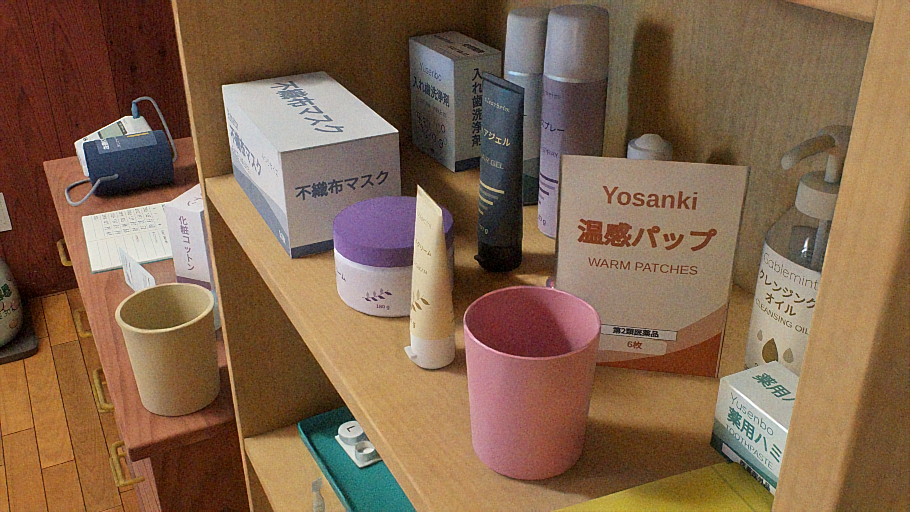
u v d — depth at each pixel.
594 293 0.567
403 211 0.672
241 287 0.947
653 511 0.465
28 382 2.429
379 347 0.618
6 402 2.353
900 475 0.217
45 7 2.496
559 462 0.497
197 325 1.040
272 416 1.035
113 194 1.650
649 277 0.553
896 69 0.169
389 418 0.550
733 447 0.505
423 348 0.587
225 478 1.127
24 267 2.770
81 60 2.596
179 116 2.793
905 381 0.199
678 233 0.537
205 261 1.319
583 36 0.673
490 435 0.493
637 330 0.574
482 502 0.486
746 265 0.675
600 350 0.589
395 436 0.535
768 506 0.469
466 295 0.678
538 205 0.763
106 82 2.653
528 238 0.759
